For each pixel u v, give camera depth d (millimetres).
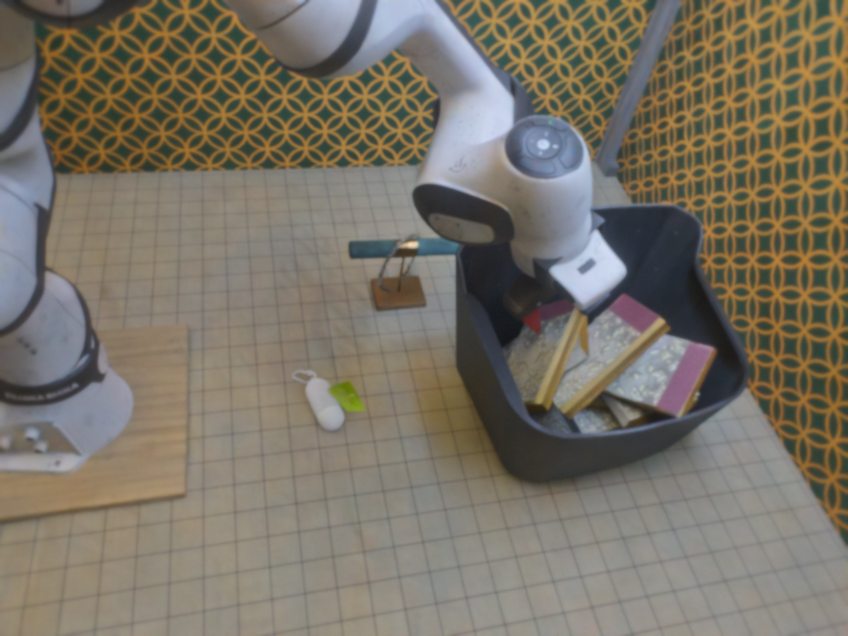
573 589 809
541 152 571
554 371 809
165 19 1008
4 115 494
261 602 753
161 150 1181
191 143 1183
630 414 855
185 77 1086
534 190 577
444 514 851
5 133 496
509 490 885
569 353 831
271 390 939
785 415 983
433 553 816
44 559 753
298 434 899
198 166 1224
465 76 634
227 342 984
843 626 823
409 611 768
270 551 792
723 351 867
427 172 637
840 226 862
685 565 848
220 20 1026
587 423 904
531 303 766
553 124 582
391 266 1133
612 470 926
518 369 871
